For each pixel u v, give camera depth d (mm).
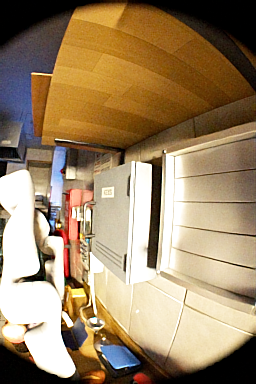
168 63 164
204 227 243
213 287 203
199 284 220
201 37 106
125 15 93
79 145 507
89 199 888
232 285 179
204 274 228
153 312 364
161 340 314
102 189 484
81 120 348
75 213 733
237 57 112
